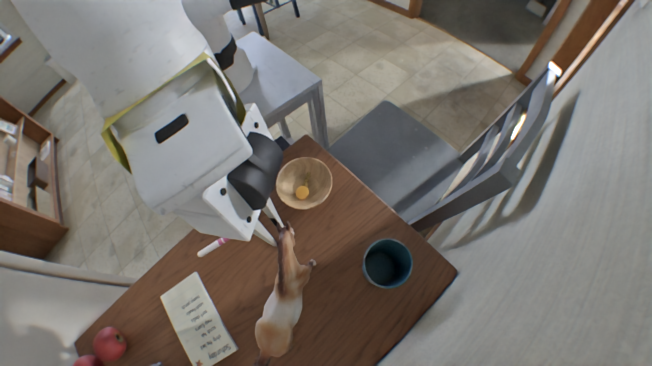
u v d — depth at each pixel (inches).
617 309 3.04
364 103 62.67
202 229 8.54
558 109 18.46
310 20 83.61
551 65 15.67
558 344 3.98
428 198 31.80
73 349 15.82
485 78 63.68
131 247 51.68
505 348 5.71
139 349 14.70
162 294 16.63
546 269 6.78
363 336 14.39
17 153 48.22
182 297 16.17
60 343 14.93
